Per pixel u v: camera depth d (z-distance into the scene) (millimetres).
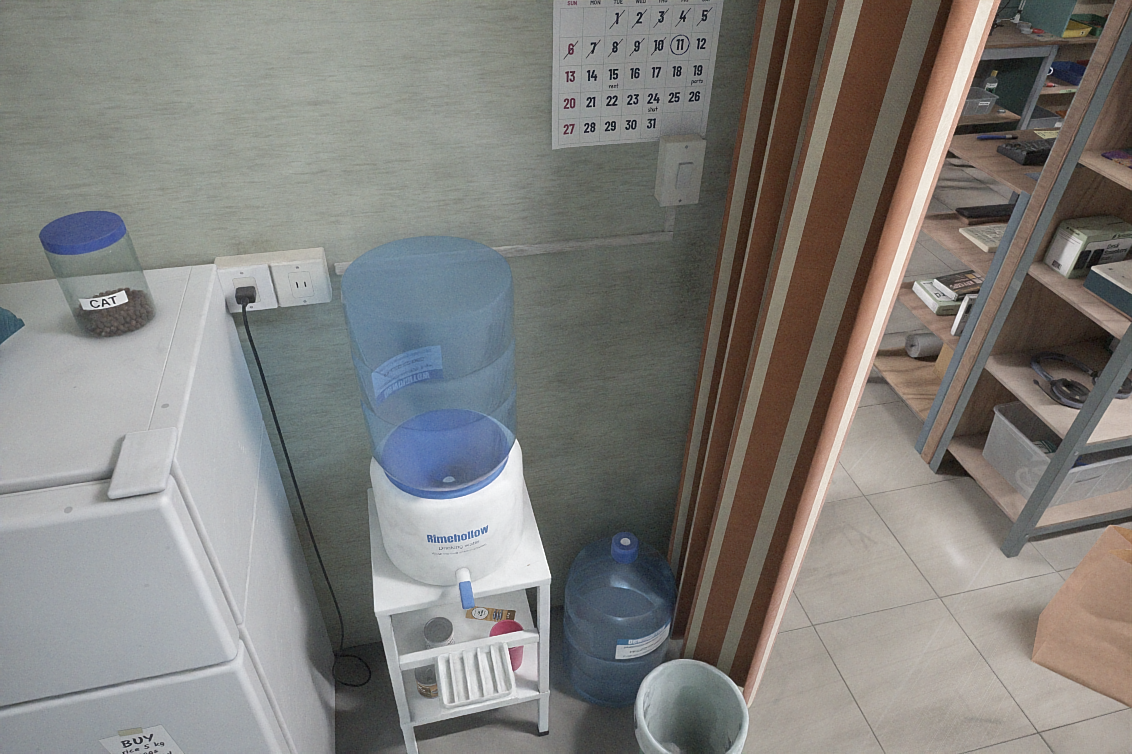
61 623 931
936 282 2628
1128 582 1793
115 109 1109
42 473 877
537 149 1302
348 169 1245
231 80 1123
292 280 1291
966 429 2547
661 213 1439
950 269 3677
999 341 2313
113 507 848
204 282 1205
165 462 879
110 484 851
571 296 1505
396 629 1853
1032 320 2291
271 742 1203
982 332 2292
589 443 1770
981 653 2061
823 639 2083
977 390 2433
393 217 1314
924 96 924
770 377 1280
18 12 1011
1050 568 2289
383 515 1398
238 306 1296
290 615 1467
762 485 1438
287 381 1465
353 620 1954
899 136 1019
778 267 1152
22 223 1173
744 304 1311
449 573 1422
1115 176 1813
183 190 1202
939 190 4382
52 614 919
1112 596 1834
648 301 1559
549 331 1544
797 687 1972
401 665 1536
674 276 1537
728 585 1631
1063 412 2131
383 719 1881
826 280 1159
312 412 1524
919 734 1882
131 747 1118
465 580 1397
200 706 1099
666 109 1311
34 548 851
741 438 1372
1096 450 2069
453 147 1265
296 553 1621
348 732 1854
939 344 2842
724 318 1444
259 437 1403
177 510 887
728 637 1744
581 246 1430
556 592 2094
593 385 1663
